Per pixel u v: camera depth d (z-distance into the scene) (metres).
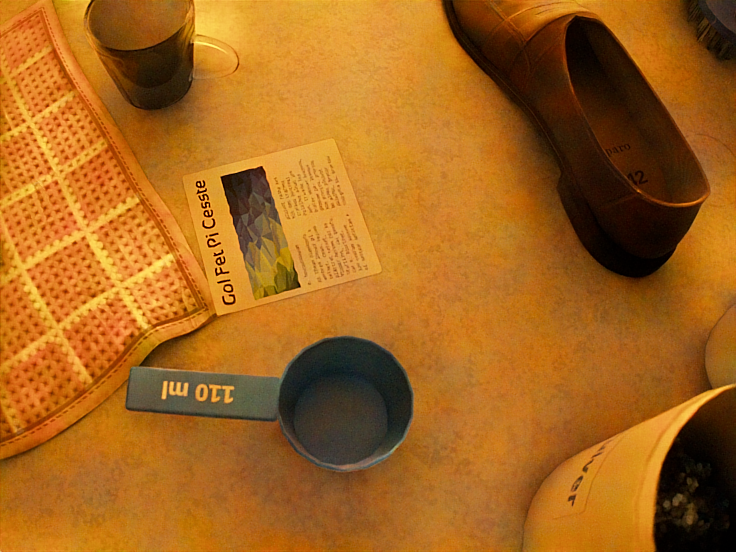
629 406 0.379
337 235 0.419
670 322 0.397
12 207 0.427
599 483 0.269
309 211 0.425
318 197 0.428
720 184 0.433
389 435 0.363
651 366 0.387
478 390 0.384
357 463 0.366
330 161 0.437
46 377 0.386
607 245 0.392
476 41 0.458
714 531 0.319
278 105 0.454
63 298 0.404
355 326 0.398
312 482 0.366
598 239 0.396
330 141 0.443
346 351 0.363
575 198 0.406
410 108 0.453
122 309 0.393
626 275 0.401
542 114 0.428
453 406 0.381
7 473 0.367
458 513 0.359
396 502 0.362
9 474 0.367
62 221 0.423
